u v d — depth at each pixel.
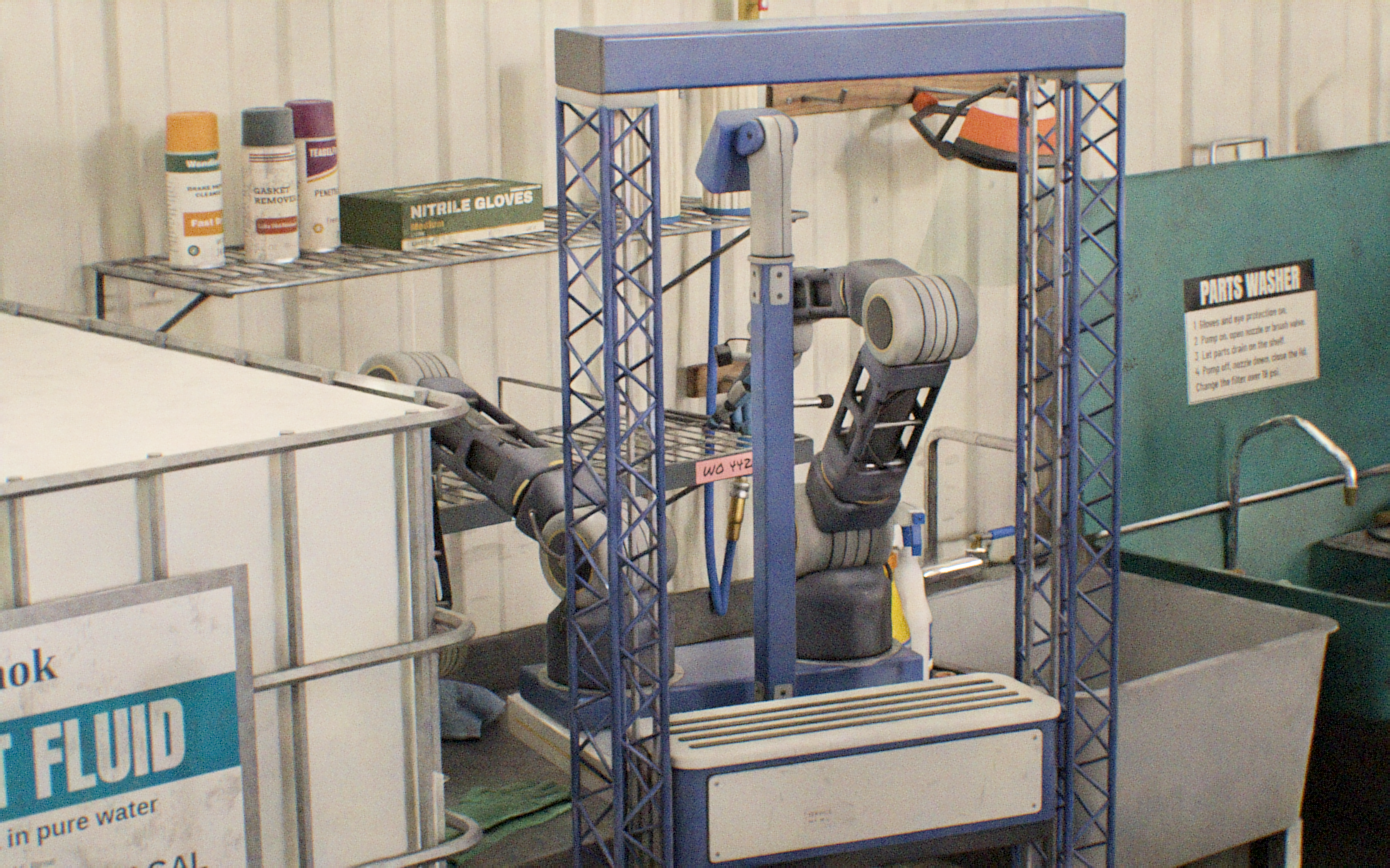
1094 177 5.291
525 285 4.574
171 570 3.052
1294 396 5.582
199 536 3.067
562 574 3.620
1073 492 3.432
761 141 3.452
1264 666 4.753
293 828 3.193
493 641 4.539
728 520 4.782
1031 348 3.474
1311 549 5.630
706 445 4.751
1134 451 5.321
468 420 3.733
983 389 5.195
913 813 3.419
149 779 3.022
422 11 4.382
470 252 4.129
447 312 4.480
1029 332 3.474
